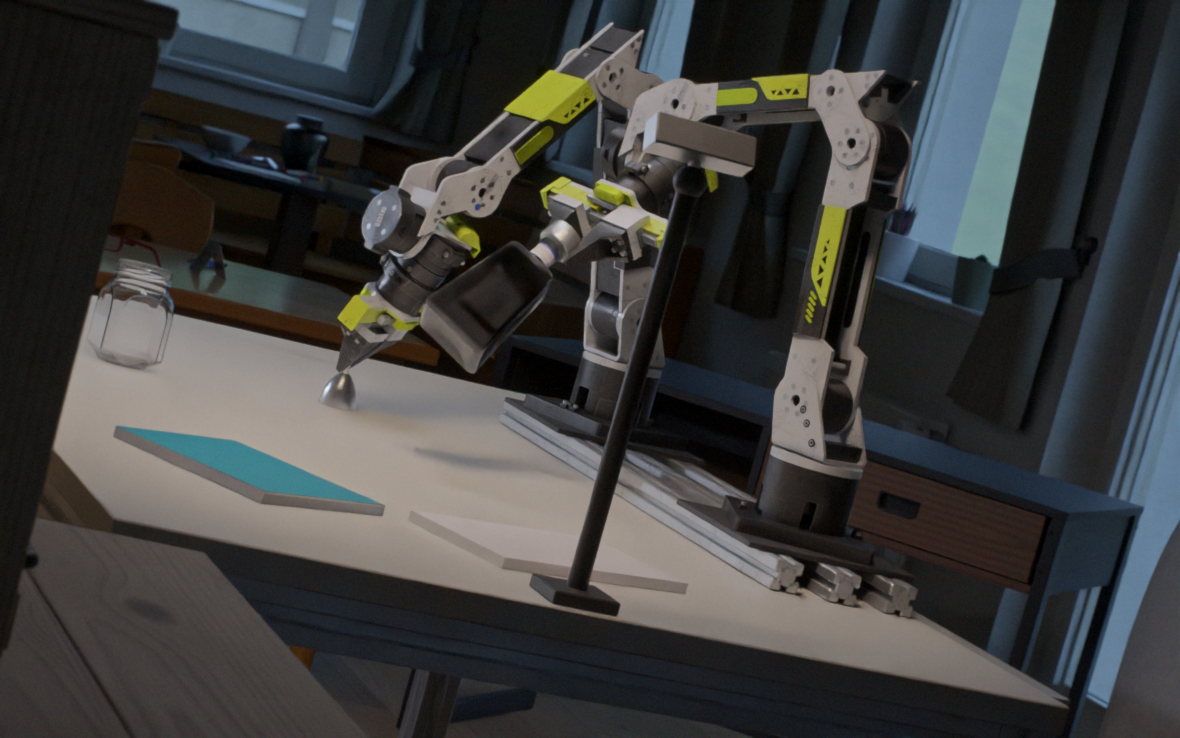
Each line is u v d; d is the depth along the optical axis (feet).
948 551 16.578
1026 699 8.558
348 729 5.630
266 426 9.852
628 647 8.073
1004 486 16.800
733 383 18.662
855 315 9.816
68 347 5.128
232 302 15.687
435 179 10.718
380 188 32.057
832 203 9.716
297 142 29.650
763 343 25.828
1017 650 16.404
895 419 22.502
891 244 23.998
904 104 25.329
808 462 9.610
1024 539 16.401
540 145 10.733
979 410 21.485
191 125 31.478
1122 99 21.081
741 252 26.158
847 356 9.819
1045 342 21.363
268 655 6.076
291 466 8.908
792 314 25.412
